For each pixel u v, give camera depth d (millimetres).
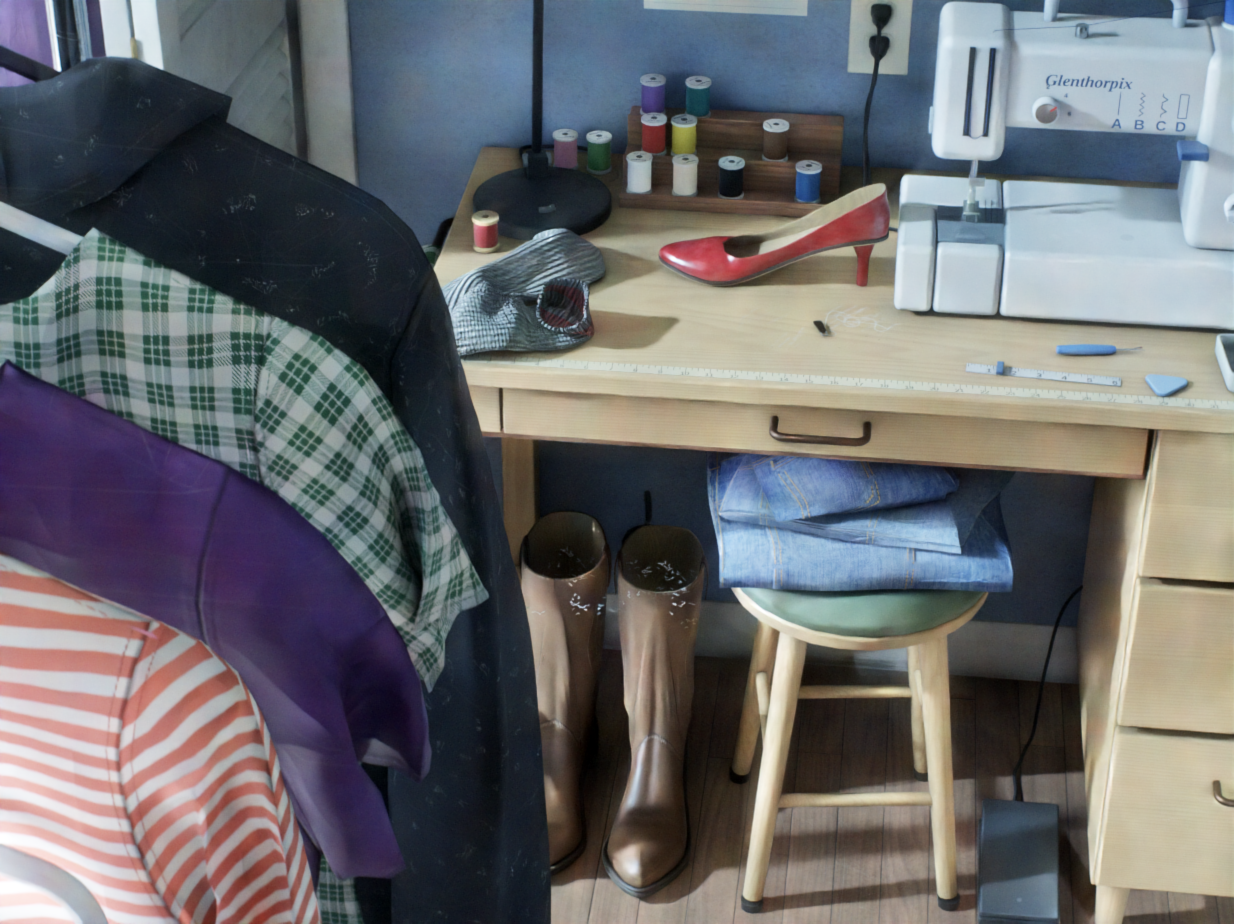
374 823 1162
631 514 3223
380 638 1136
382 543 1229
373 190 3012
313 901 1044
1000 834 2934
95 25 3663
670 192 2809
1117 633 2695
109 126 1268
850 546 2641
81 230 1306
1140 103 2463
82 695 980
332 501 1223
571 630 2945
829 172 2792
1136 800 2705
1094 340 2544
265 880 1047
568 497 3221
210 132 1291
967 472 2729
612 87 2898
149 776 1002
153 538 1088
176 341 1183
